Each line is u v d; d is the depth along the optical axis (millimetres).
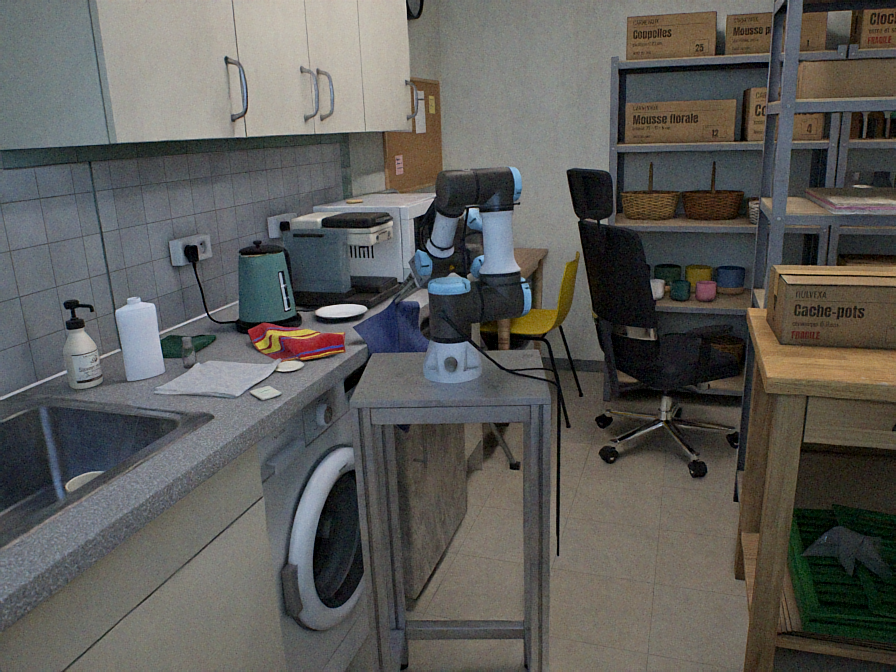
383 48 2442
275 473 1520
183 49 1484
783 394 1562
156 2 1399
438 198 1462
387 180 3319
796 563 1907
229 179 2186
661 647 1976
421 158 3727
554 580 2294
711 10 3482
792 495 1618
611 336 2981
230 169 2188
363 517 1488
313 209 2437
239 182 2236
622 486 2872
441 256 1576
